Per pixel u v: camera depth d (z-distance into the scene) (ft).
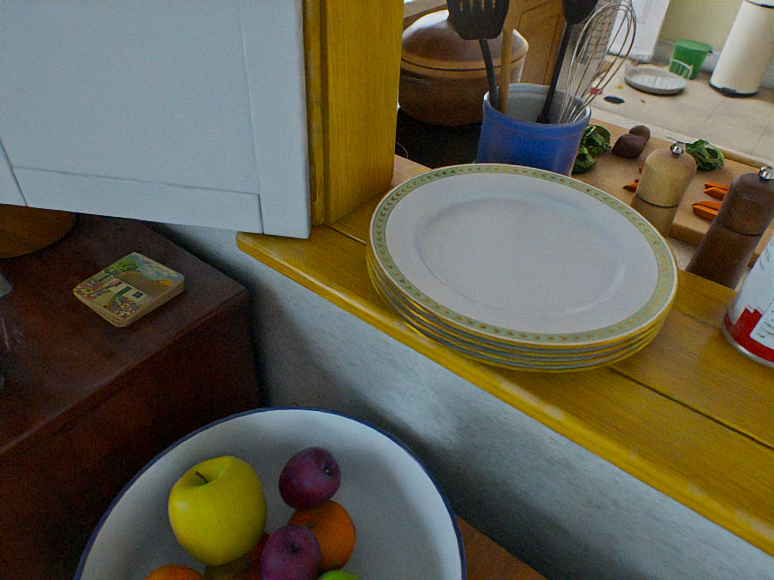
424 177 1.888
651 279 1.547
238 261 2.424
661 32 13.371
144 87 1.561
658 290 1.505
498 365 1.372
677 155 1.823
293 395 2.758
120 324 2.095
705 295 1.729
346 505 1.777
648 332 1.409
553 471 1.855
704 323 1.641
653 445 1.302
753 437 1.339
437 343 1.418
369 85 1.747
